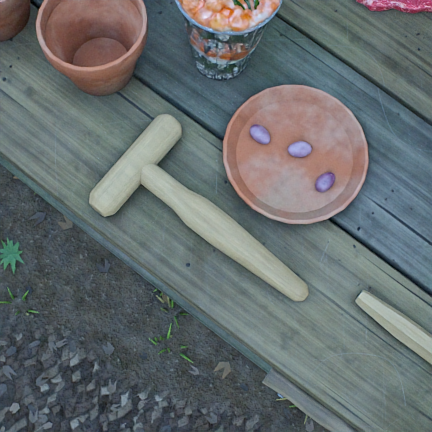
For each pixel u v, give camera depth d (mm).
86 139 734
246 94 752
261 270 681
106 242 1244
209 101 749
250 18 610
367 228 722
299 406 748
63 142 732
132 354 1522
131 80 752
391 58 770
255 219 719
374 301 686
